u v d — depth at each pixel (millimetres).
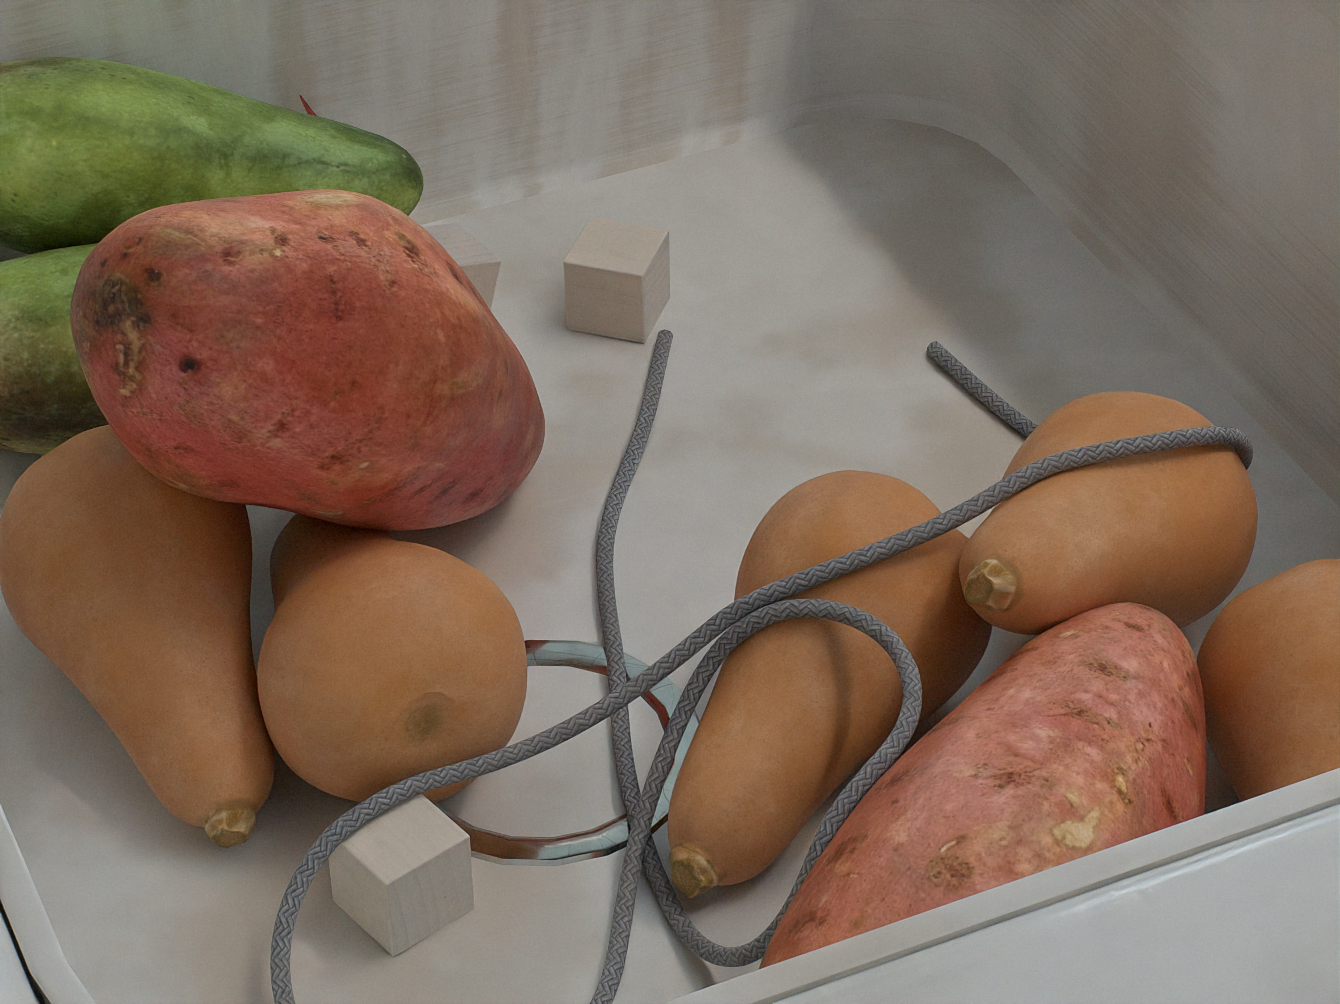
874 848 727
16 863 548
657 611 900
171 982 796
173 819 840
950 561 826
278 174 941
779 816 804
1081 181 1039
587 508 935
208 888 821
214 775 817
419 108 1031
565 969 798
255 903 817
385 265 804
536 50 1038
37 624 850
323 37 1004
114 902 817
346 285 791
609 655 877
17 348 905
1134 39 990
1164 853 547
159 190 926
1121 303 1008
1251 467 945
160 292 767
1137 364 984
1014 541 799
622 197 1057
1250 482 867
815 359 988
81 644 839
